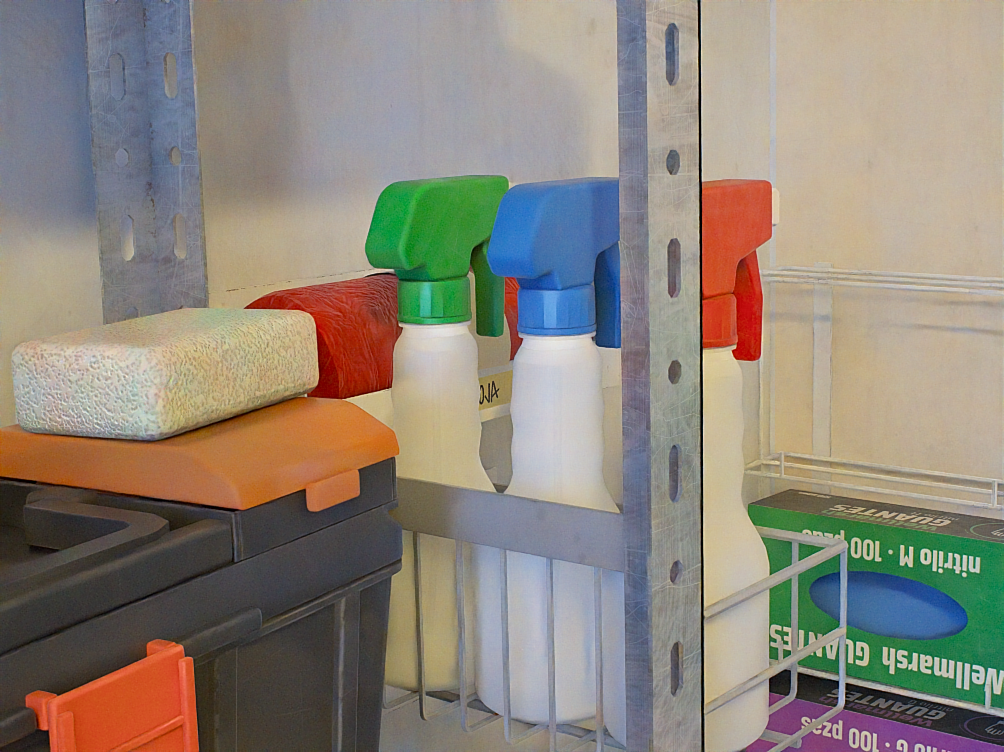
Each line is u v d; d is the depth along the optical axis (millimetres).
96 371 588
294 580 592
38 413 604
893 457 1285
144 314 806
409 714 1025
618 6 619
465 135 1017
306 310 814
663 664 620
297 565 596
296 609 595
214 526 561
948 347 1243
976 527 1210
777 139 1306
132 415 584
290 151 902
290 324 654
